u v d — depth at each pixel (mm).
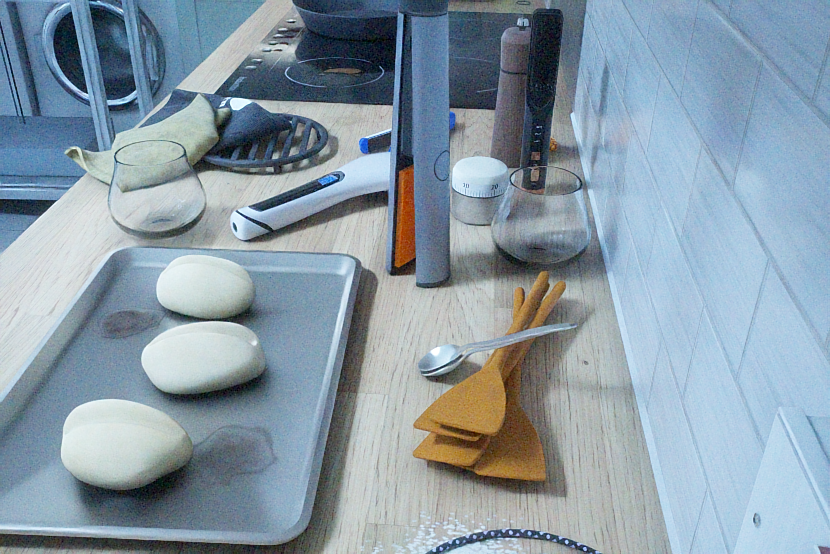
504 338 638
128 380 662
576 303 773
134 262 817
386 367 684
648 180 673
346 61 1413
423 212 753
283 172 1022
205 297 723
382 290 788
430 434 596
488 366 620
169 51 3056
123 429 553
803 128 363
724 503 441
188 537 507
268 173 1018
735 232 447
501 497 562
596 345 716
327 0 1685
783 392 369
